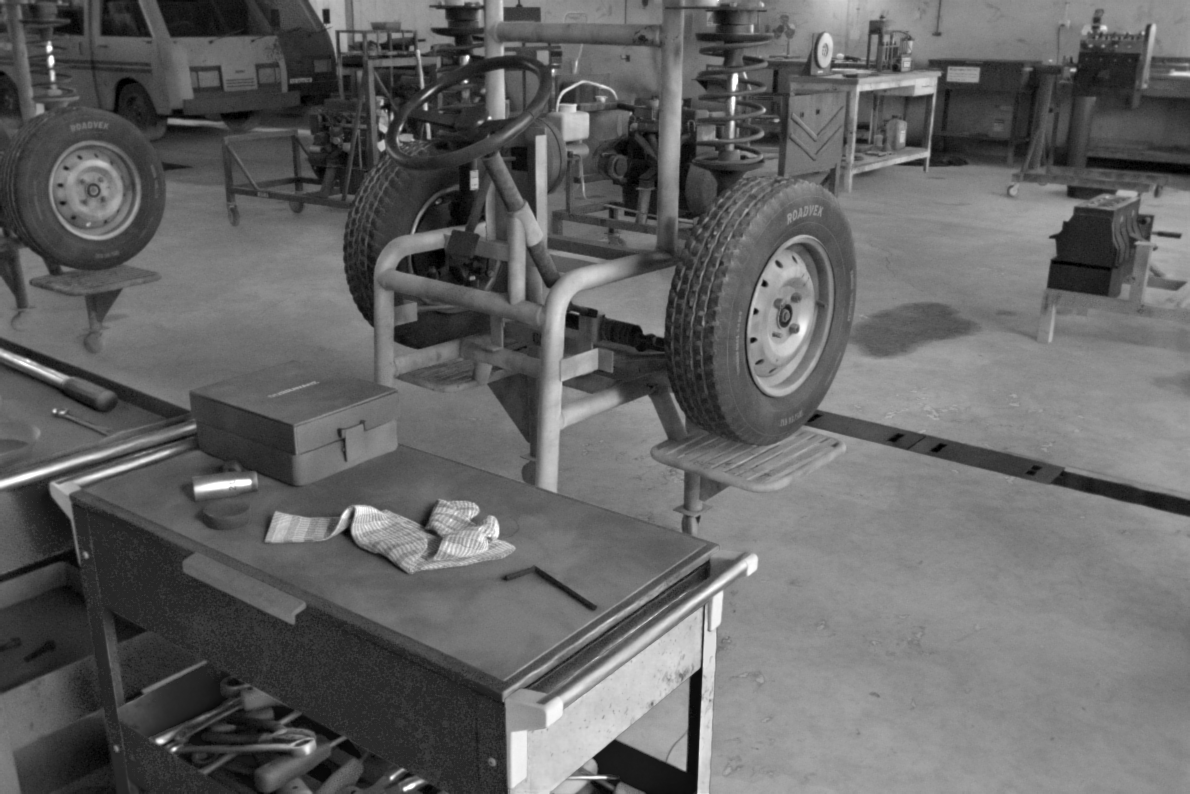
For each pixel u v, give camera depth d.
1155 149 9.931
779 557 2.919
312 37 14.014
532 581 1.157
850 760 2.131
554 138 2.593
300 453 1.361
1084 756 2.147
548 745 1.048
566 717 1.063
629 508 3.200
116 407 1.745
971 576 2.828
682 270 2.313
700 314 2.276
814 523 3.114
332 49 14.323
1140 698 2.330
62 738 1.855
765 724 2.237
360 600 1.118
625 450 3.620
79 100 11.986
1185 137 10.075
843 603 2.695
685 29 12.897
